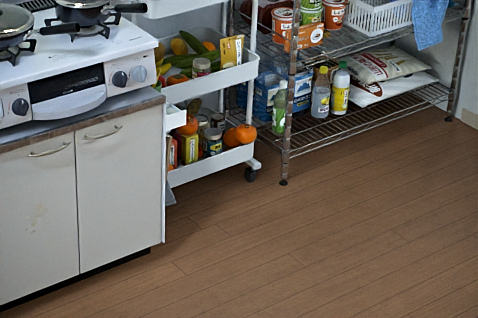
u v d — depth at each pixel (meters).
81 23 3.144
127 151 3.300
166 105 3.400
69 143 3.131
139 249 3.521
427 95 4.407
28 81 2.979
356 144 4.324
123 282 3.515
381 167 4.185
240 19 4.089
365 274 3.608
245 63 3.706
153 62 3.232
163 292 3.481
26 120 3.037
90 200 3.297
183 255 3.652
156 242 3.555
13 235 3.174
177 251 3.669
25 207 3.155
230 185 4.030
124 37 3.198
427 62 4.589
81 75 3.096
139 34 3.220
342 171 4.148
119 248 3.463
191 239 3.731
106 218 3.370
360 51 4.592
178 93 3.579
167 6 3.389
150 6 3.363
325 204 3.951
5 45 2.966
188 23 3.941
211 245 3.707
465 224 3.883
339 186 4.057
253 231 3.787
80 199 3.270
